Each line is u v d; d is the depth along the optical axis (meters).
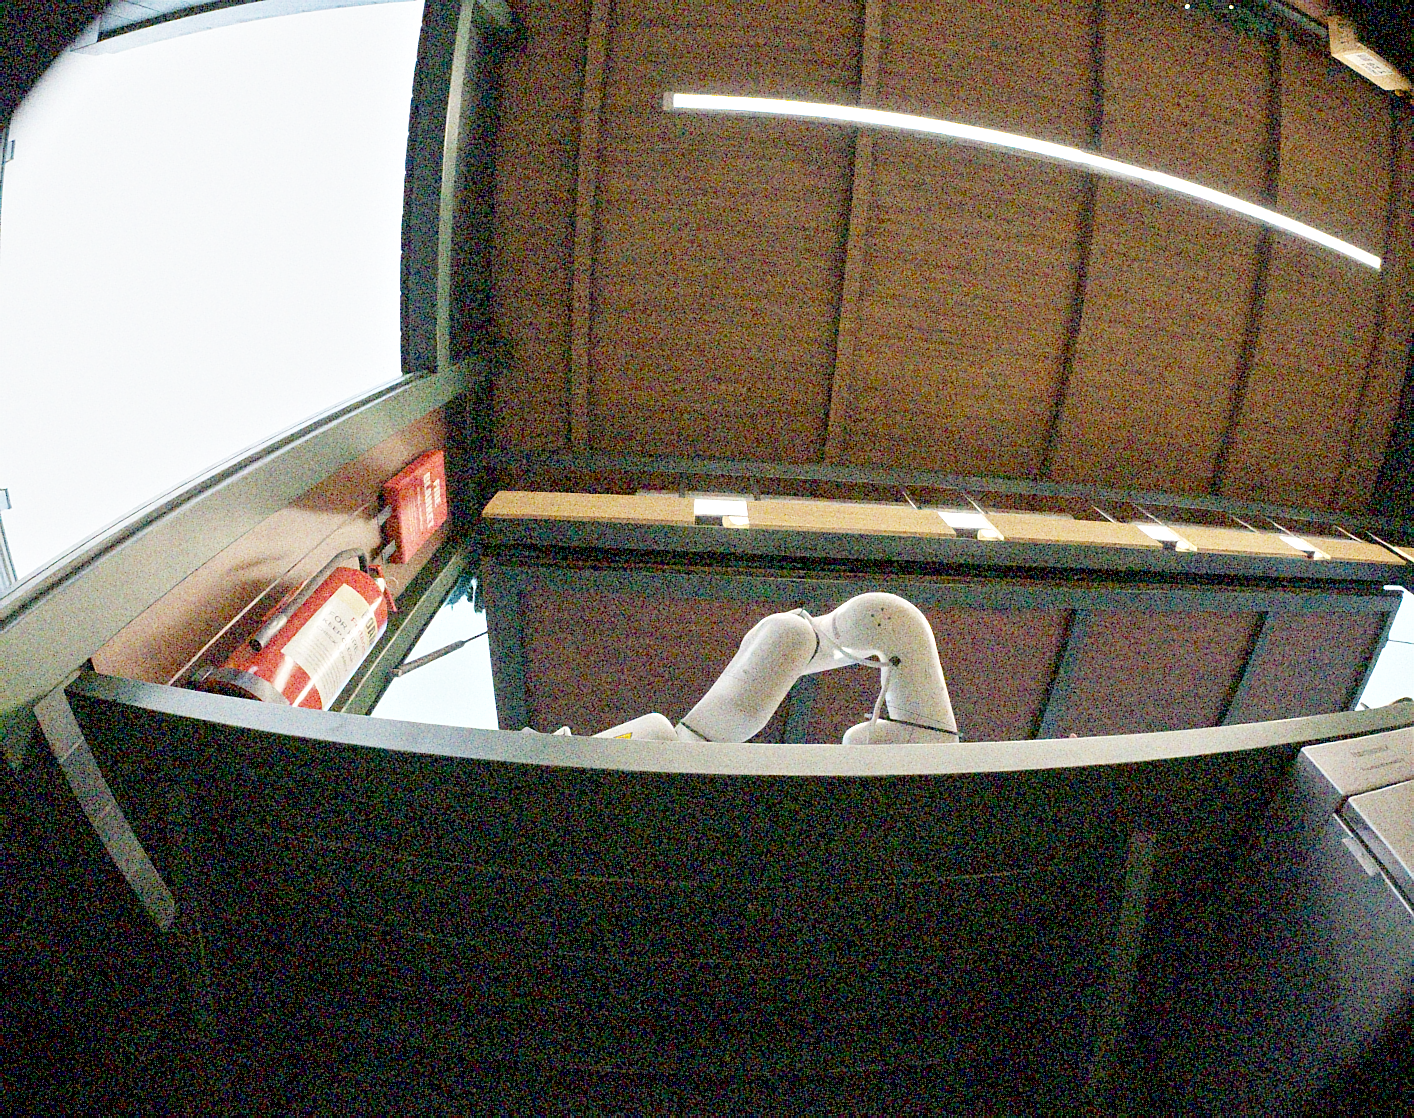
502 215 1.938
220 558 0.824
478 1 1.232
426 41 1.178
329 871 0.548
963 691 2.192
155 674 0.675
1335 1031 0.338
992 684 2.186
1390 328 1.978
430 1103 0.548
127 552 0.569
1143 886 0.496
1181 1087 0.500
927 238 1.994
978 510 1.963
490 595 2.024
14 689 0.397
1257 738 0.529
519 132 1.817
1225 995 0.501
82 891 0.470
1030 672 2.174
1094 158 1.721
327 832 0.525
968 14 1.635
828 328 2.129
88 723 0.484
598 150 1.846
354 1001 0.628
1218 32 1.560
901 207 1.950
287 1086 0.516
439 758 0.488
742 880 0.544
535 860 0.532
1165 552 2.028
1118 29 1.611
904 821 0.521
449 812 0.510
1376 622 2.180
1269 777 0.534
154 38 0.986
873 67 1.689
